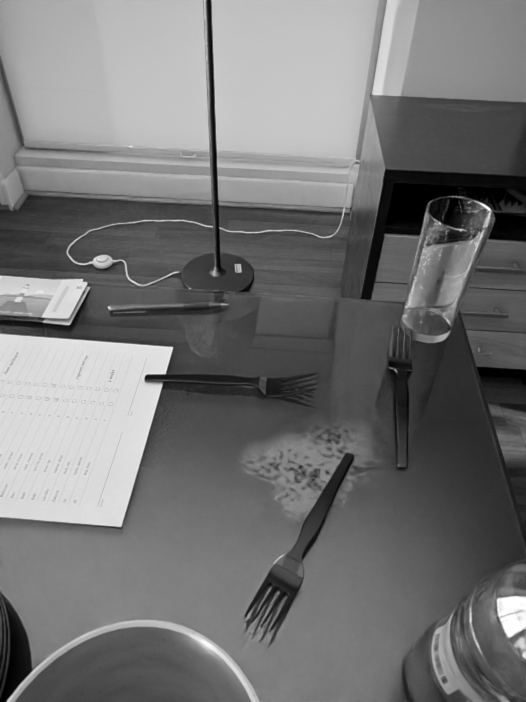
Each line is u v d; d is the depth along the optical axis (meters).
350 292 1.668
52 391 0.557
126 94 2.133
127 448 0.510
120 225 2.209
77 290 0.662
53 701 0.308
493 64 1.464
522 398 1.600
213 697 0.316
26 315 0.627
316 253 2.103
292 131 2.192
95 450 0.507
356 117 2.137
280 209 2.330
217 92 2.106
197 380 0.562
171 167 2.261
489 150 1.271
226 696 0.309
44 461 0.497
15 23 1.985
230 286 1.910
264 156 2.262
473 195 1.396
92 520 0.457
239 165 2.262
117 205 2.319
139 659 0.326
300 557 0.429
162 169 2.270
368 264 1.372
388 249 1.340
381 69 1.903
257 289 1.935
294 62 2.015
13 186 2.256
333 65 2.013
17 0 1.933
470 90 1.513
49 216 2.244
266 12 1.909
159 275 1.979
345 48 1.971
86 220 2.229
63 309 0.636
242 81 2.073
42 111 2.200
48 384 0.564
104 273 1.979
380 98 1.488
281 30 1.945
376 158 1.330
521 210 1.348
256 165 2.266
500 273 1.367
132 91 2.124
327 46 1.971
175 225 2.219
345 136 2.192
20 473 0.488
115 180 2.303
